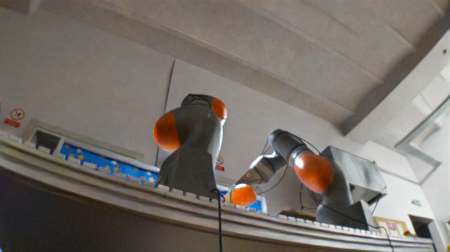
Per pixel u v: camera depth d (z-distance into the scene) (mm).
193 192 651
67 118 2450
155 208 558
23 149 468
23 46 2713
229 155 3207
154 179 2139
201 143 840
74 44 3174
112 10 3426
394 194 4561
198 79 3953
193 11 3632
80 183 515
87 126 2513
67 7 3380
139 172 2109
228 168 3059
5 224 739
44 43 2919
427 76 4055
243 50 4053
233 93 4147
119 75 3209
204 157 738
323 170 1139
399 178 5119
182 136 906
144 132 2822
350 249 779
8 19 2843
